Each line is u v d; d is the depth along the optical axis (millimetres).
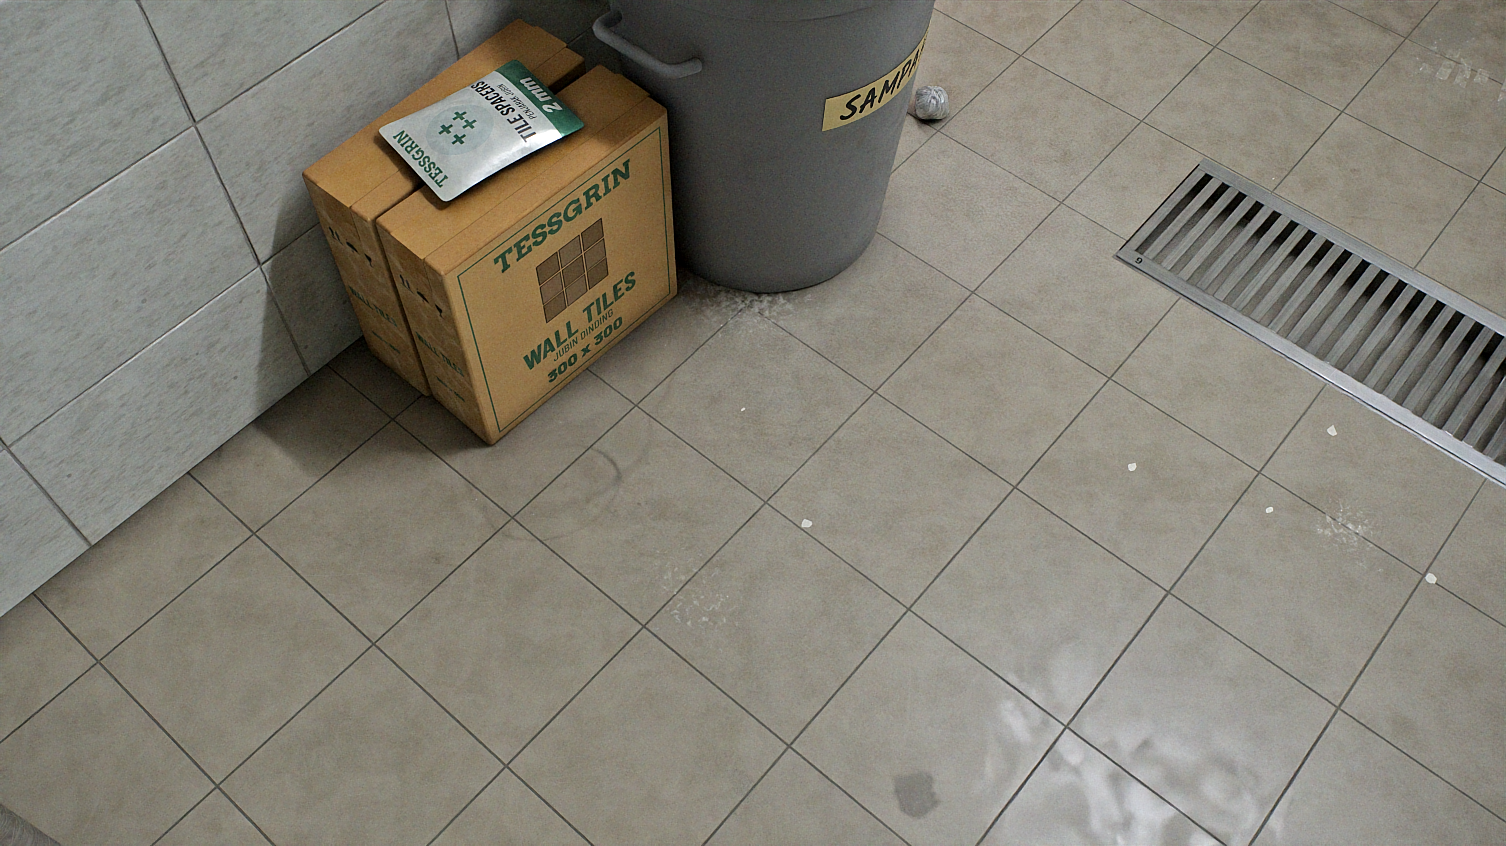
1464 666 1385
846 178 1490
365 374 1578
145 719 1341
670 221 1528
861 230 1619
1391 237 1710
